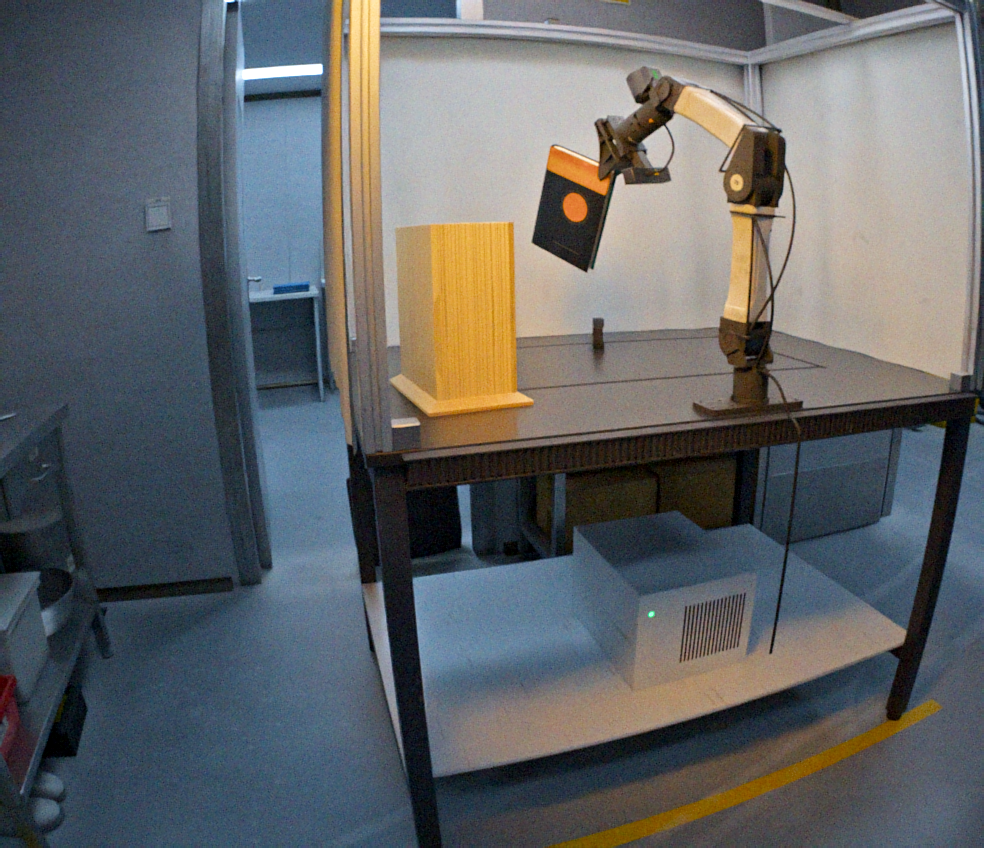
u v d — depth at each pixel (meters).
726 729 1.633
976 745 1.396
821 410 1.175
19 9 1.641
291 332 5.588
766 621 1.697
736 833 1.284
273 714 1.718
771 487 2.552
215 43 1.917
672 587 1.424
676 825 1.329
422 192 1.797
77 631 1.678
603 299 2.024
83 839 1.174
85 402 2.090
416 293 1.240
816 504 2.640
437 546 2.678
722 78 1.936
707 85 1.933
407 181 1.778
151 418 2.178
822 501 2.645
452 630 1.727
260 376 5.599
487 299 1.181
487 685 1.501
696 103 1.128
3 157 1.780
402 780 1.500
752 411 1.158
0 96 1.714
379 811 1.396
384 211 1.791
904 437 3.966
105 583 2.254
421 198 1.800
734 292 1.149
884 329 1.616
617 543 1.640
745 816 1.330
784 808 1.335
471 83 1.754
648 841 1.292
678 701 1.413
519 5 2.180
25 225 1.872
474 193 1.841
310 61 4.161
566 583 1.955
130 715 1.642
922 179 1.408
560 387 1.358
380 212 0.900
